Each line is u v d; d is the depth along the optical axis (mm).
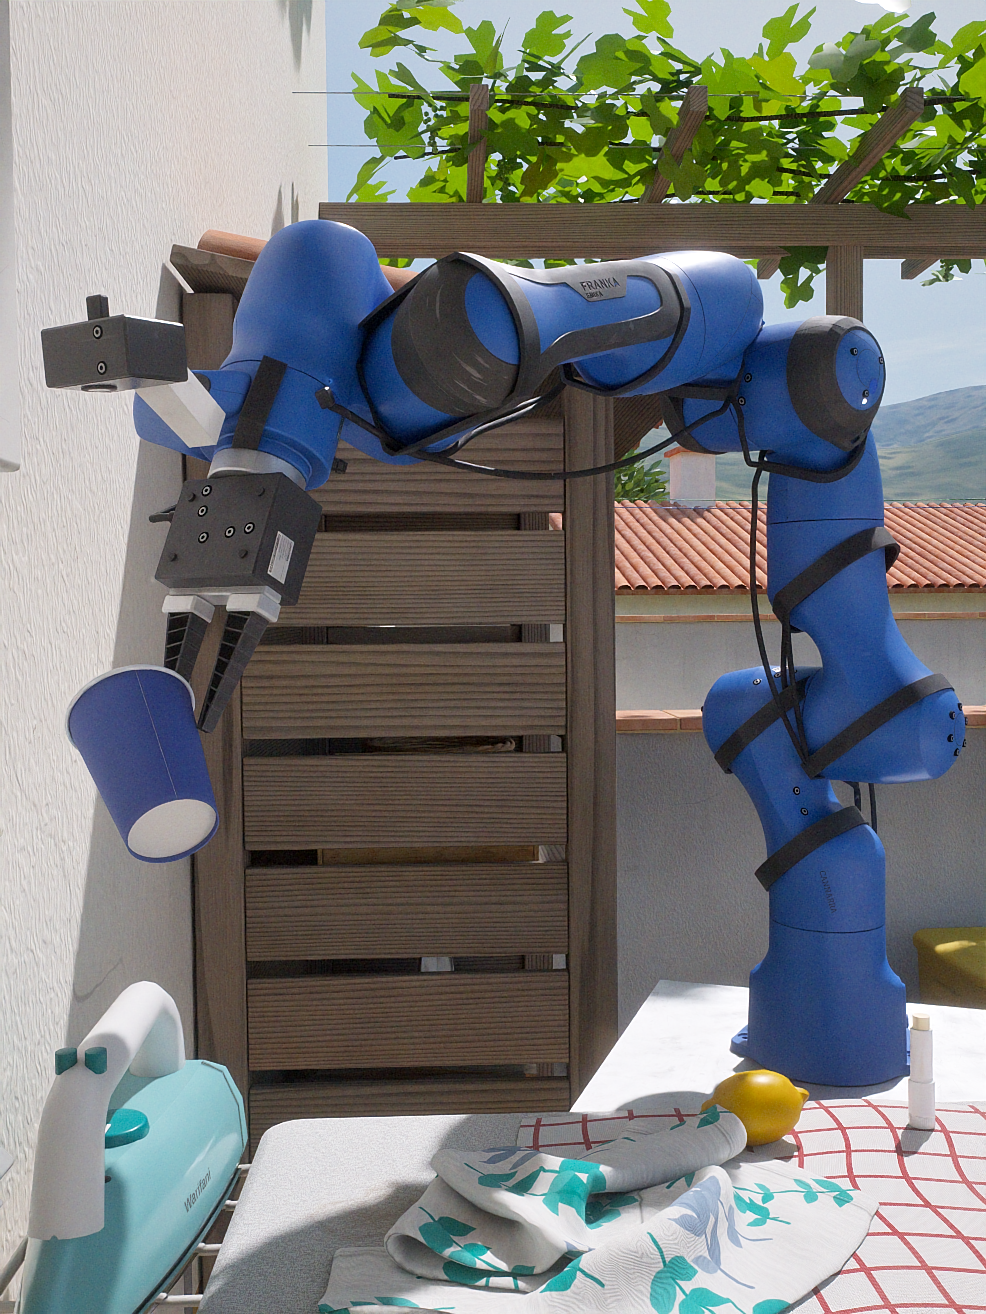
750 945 2745
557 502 1296
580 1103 1048
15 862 784
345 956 1306
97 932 961
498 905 1310
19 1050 787
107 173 1015
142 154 1133
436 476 1289
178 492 1265
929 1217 693
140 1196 651
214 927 1297
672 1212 620
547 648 1301
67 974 886
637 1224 655
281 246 773
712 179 2854
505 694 1301
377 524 2180
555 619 1300
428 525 2183
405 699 1297
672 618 6008
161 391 678
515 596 1298
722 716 1153
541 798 1307
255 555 700
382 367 770
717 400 1030
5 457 378
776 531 1106
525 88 2348
